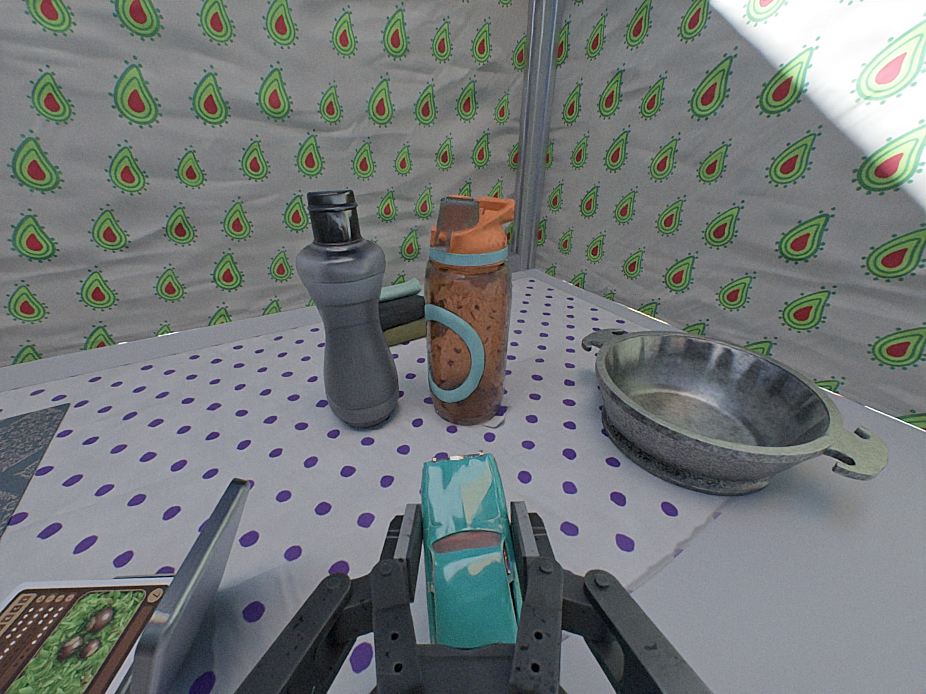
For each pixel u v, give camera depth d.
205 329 0.556
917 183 0.318
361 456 0.329
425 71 0.555
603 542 0.257
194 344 0.516
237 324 0.570
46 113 0.396
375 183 0.592
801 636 0.209
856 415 0.370
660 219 0.523
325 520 0.275
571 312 0.592
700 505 0.282
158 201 0.473
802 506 0.281
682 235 0.502
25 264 0.439
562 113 0.626
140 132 0.437
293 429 0.361
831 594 0.227
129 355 0.491
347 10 0.479
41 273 0.450
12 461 0.328
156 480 0.309
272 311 0.603
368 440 0.347
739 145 0.421
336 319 0.297
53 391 0.421
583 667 0.198
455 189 0.663
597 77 0.553
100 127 0.419
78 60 0.390
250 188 0.514
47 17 0.369
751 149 0.412
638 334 0.388
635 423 0.290
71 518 0.278
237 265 0.549
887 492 0.291
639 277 0.576
